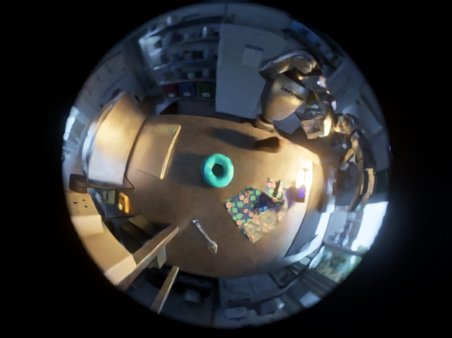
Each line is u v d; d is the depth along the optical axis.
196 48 0.497
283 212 0.275
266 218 0.267
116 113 0.108
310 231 0.259
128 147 0.232
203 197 0.265
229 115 1.436
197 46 0.458
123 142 0.195
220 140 0.313
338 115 0.082
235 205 0.269
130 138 0.232
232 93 0.975
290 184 0.305
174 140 0.288
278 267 0.200
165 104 1.388
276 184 0.299
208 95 1.257
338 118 0.086
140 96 1.142
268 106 0.376
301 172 0.328
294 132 1.573
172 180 0.264
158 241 0.114
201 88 1.104
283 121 1.244
